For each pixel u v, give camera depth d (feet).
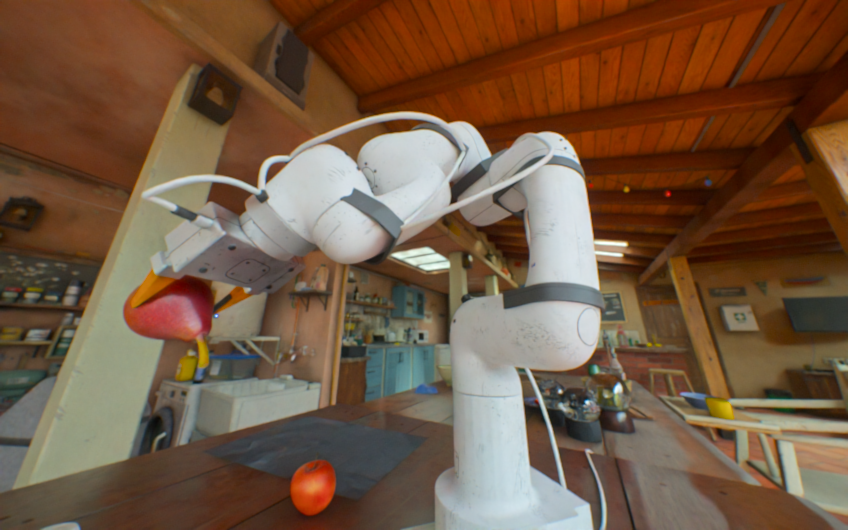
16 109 4.722
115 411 2.732
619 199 9.136
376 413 2.850
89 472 1.579
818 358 13.144
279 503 1.309
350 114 7.427
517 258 21.005
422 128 1.105
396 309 16.884
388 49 6.050
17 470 3.324
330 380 6.792
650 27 4.037
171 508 1.265
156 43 3.619
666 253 11.610
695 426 10.340
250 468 1.651
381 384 12.467
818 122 4.272
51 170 6.361
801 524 1.205
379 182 0.962
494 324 0.864
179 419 5.579
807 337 13.489
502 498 0.805
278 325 8.188
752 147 6.166
